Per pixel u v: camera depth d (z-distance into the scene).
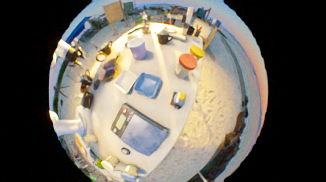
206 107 0.963
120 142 0.204
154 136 0.183
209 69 1.186
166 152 0.198
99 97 0.257
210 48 1.463
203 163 0.574
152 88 0.269
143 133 0.185
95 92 0.263
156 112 0.247
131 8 2.017
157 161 0.182
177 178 0.465
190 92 0.269
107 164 0.084
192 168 0.566
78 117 0.196
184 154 0.732
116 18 1.046
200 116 0.924
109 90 0.268
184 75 0.290
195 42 0.381
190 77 0.288
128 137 0.178
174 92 0.264
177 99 0.214
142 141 0.176
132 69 0.296
